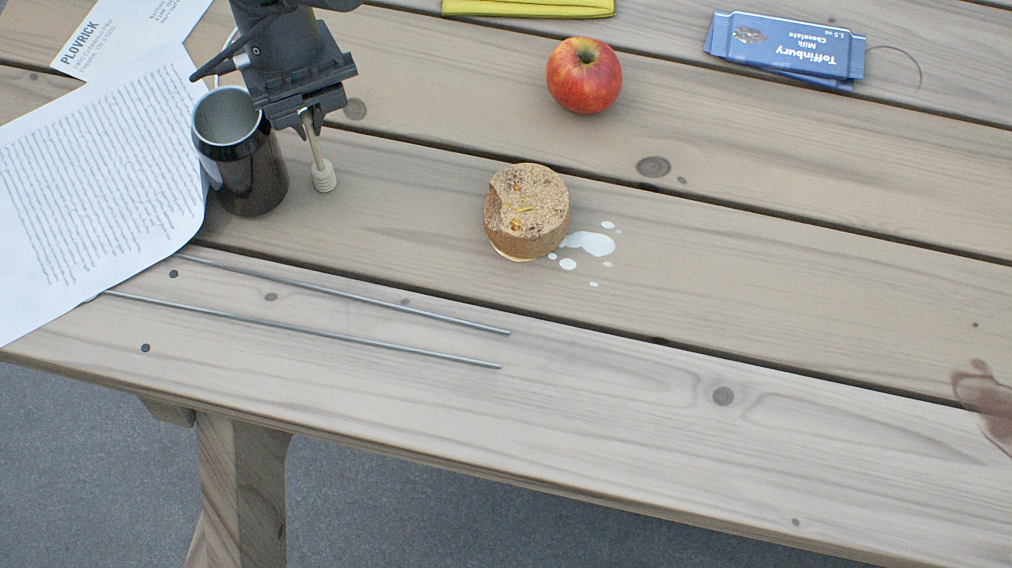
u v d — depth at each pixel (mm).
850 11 1162
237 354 1019
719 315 1029
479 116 1115
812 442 980
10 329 1031
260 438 1210
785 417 990
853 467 971
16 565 1685
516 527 1704
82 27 1164
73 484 1736
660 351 1016
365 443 999
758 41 1125
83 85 1136
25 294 1044
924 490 961
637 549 1688
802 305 1032
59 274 1051
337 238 1064
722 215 1069
